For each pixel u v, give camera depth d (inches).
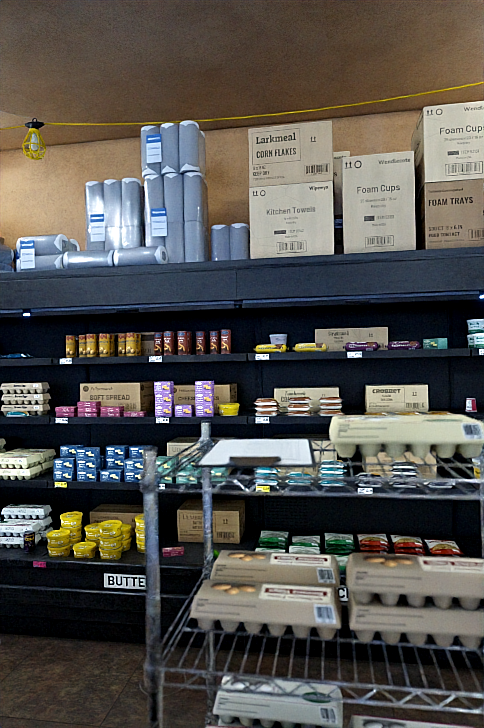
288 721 45.42
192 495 137.67
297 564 45.85
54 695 92.70
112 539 114.23
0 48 106.59
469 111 98.92
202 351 122.19
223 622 39.70
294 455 40.13
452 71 118.53
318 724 44.93
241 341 135.19
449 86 125.03
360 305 127.55
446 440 38.30
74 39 104.15
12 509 129.51
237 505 129.06
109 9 95.59
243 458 37.05
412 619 37.10
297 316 132.70
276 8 96.24
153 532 35.35
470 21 101.08
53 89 122.75
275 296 103.63
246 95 127.31
